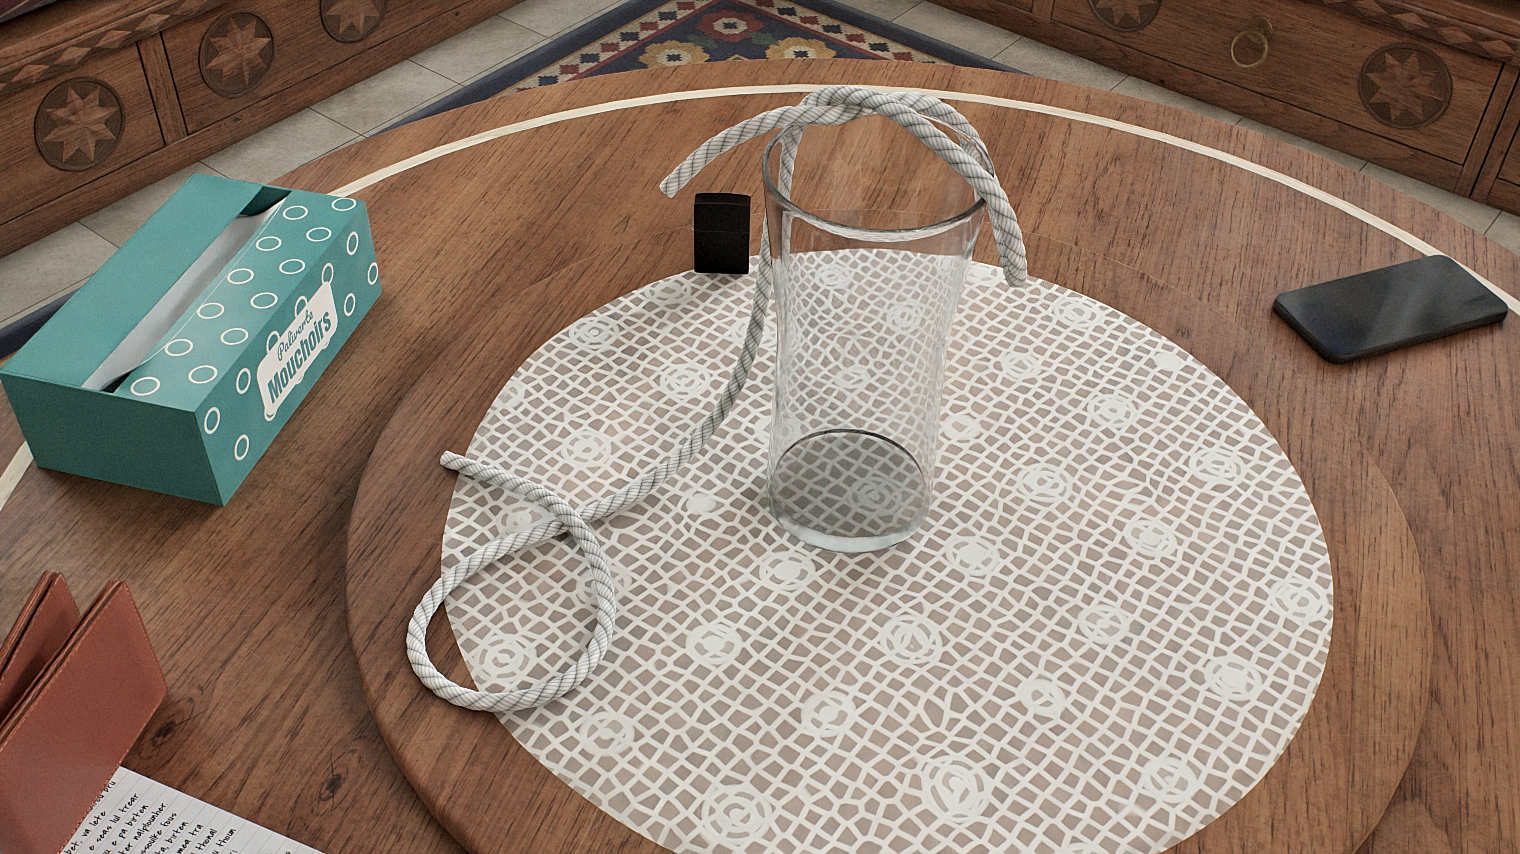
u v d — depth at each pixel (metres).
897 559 0.815
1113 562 0.816
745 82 1.254
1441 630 0.824
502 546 0.804
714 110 1.219
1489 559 0.865
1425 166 2.182
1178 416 0.906
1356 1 2.098
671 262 1.013
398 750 0.717
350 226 0.967
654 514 0.836
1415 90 2.128
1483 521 0.887
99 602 0.707
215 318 0.886
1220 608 0.793
